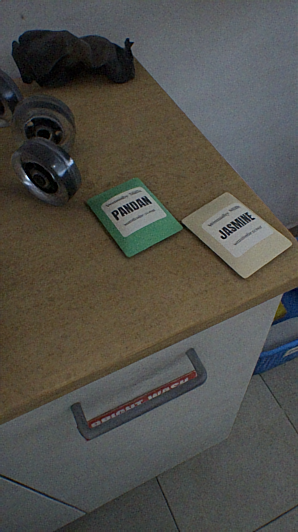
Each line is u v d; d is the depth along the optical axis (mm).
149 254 429
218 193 476
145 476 936
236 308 395
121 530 1012
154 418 615
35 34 549
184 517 1023
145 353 379
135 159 518
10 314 394
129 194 459
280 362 1213
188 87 819
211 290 400
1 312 396
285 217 1375
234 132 971
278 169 1157
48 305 398
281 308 1310
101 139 544
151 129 552
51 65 560
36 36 549
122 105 587
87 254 433
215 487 1058
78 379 357
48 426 452
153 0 665
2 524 684
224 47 788
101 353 367
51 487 647
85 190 489
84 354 367
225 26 756
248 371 653
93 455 617
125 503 1046
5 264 430
